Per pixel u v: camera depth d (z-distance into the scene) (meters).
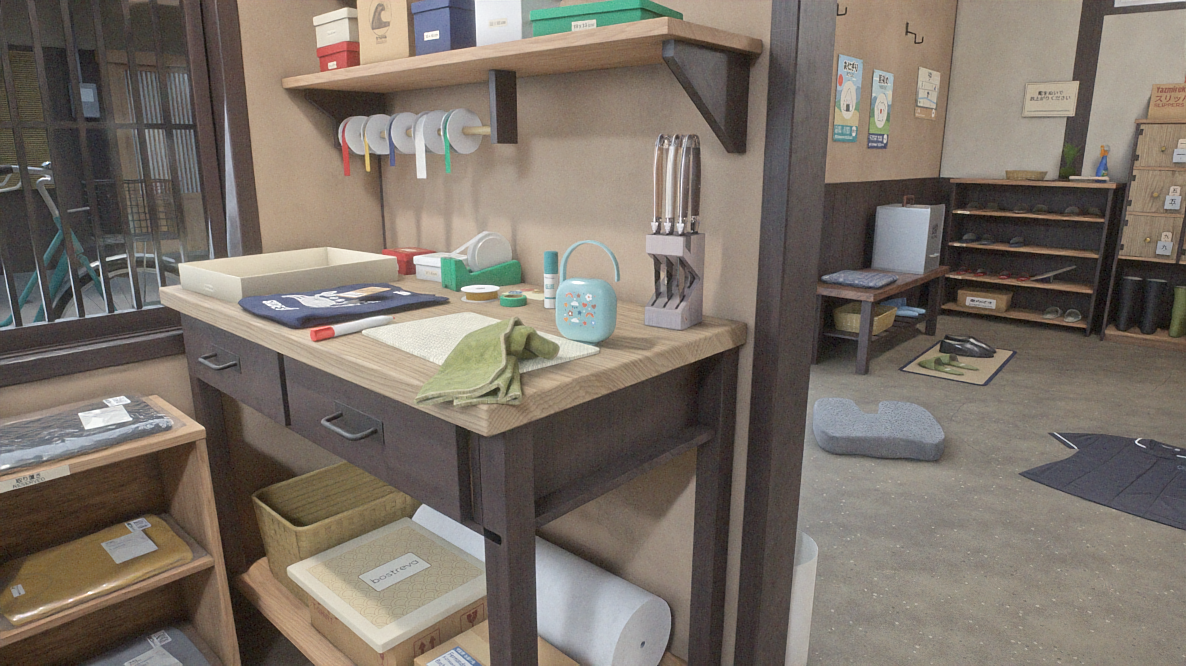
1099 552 1.921
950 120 4.831
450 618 1.269
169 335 1.447
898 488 2.312
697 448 1.174
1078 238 4.444
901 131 4.276
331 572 1.351
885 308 3.873
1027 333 4.343
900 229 3.956
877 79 3.871
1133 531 2.027
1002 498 2.237
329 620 1.351
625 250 1.269
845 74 3.565
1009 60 4.524
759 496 1.168
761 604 1.213
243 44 1.462
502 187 1.457
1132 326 4.207
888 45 3.924
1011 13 4.465
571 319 0.972
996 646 1.553
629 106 1.204
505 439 0.782
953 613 1.671
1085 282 4.462
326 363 0.969
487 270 1.394
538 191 1.389
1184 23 3.900
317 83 1.433
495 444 0.792
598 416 0.969
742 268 1.115
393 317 1.109
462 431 0.817
